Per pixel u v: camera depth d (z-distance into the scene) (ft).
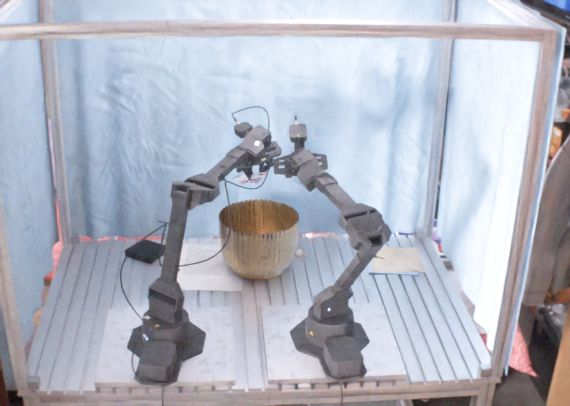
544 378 11.404
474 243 8.058
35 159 7.939
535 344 11.730
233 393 6.891
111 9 8.190
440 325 7.816
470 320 7.903
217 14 8.303
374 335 7.543
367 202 9.398
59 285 8.284
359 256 6.637
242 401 6.977
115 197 9.104
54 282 8.333
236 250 8.282
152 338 7.112
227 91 8.647
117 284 8.422
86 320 7.723
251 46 8.479
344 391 7.024
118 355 7.138
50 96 8.354
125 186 9.006
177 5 8.211
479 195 7.868
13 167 7.082
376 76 8.760
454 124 8.680
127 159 8.877
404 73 8.763
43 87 8.348
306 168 7.108
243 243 8.211
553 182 9.219
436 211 12.205
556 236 9.582
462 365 7.230
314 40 8.524
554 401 10.366
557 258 9.633
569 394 10.350
